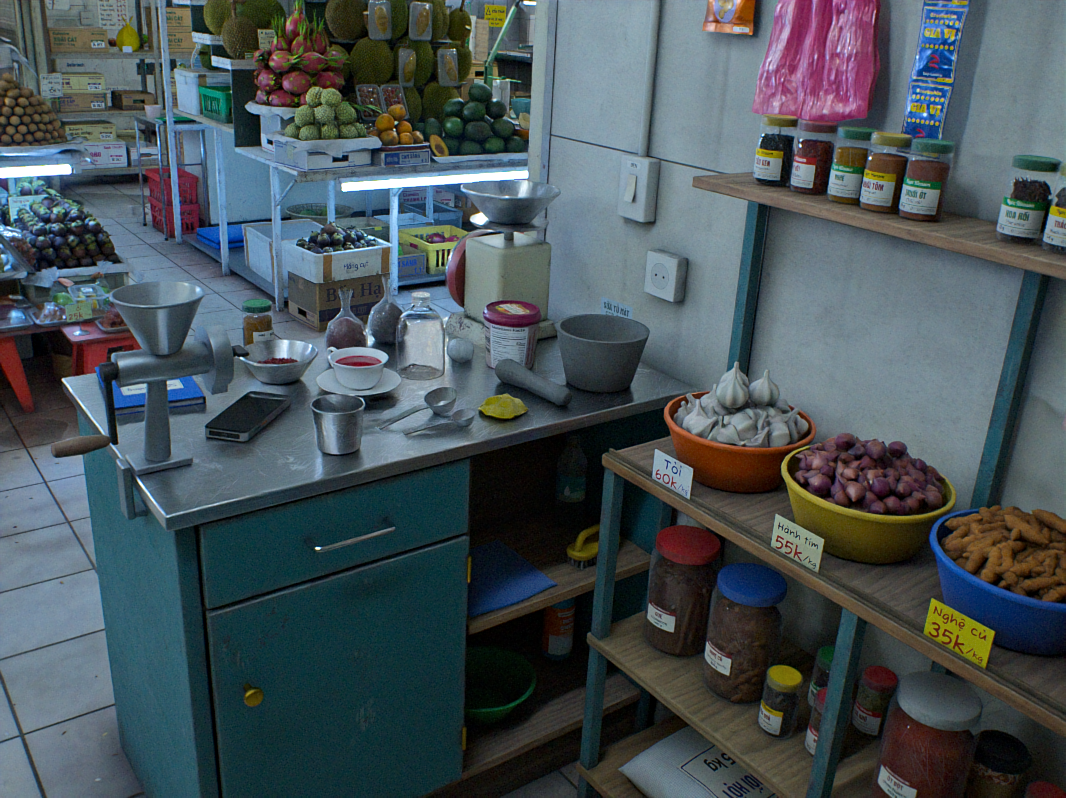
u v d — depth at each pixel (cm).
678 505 157.3
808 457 145.9
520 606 185.8
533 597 188.8
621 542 209.7
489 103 503.3
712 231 184.0
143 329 139.4
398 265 535.9
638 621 188.5
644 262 200.4
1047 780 148.4
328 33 524.8
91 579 266.9
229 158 621.1
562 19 207.3
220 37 505.4
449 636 174.7
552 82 213.2
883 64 149.6
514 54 1138.5
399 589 164.5
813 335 169.5
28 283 381.1
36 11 674.4
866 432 164.2
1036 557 120.5
